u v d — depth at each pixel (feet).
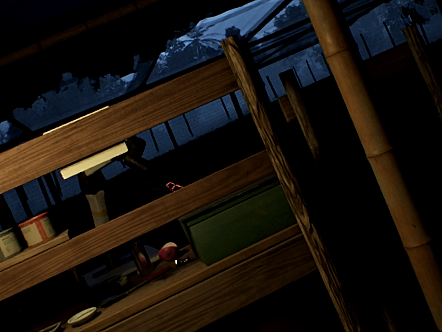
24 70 17.716
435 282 6.555
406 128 24.297
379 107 6.485
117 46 20.050
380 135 6.456
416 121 24.784
